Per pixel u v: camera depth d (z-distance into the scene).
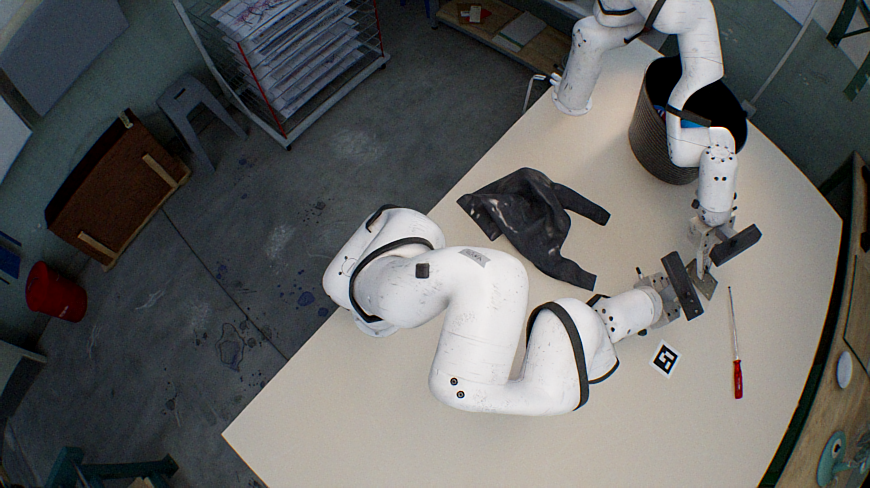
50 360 1.608
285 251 1.849
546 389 0.436
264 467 0.789
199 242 1.878
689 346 0.866
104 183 1.546
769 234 0.969
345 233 1.875
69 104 1.282
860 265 0.912
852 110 1.043
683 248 0.964
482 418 0.832
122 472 1.075
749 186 1.032
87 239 1.576
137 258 1.852
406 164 2.005
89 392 1.558
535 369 0.451
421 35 2.365
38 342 1.645
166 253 1.859
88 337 1.677
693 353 0.859
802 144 1.461
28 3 0.694
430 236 0.571
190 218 1.931
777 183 1.036
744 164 1.063
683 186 1.034
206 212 1.941
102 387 1.575
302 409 0.844
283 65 1.774
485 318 0.406
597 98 1.153
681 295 0.613
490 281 0.410
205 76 1.932
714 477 0.727
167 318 1.728
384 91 2.190
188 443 1.499
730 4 1.296
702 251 0.710
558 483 0.766
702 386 0.825
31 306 1.354
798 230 0.970
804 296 0.887
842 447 0.645
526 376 0.459
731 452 0.746
